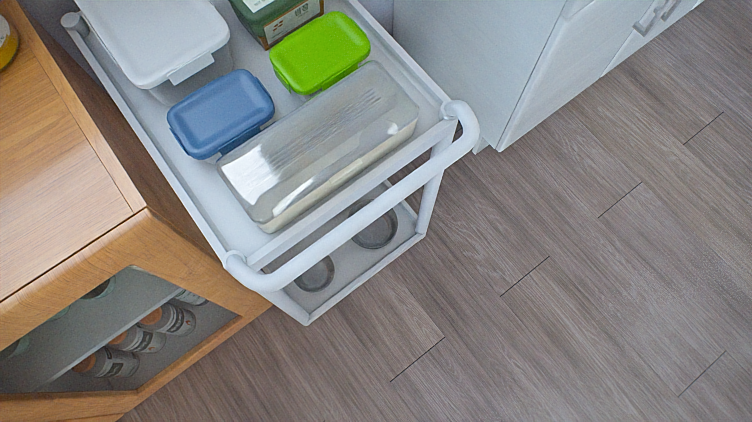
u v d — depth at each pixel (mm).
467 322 1333
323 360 1306
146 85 671
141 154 849
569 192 1456
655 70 1593
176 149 732
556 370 1288
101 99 847
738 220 1418
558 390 1272
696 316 1329
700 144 1502
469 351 1308
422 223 1187
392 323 1335
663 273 1370
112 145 658
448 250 1402
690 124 1525
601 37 1090
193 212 675
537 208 1440
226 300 1007
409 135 718
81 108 655
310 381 1288
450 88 1374
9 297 572
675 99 1556
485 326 1329
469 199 1453
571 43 981
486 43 1104
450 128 733
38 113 653
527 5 922
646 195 1449
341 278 1252
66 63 759
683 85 1573
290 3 726
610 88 1573
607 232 1412
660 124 1527
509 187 1464
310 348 1317
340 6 817
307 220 668
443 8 1163
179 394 1283
